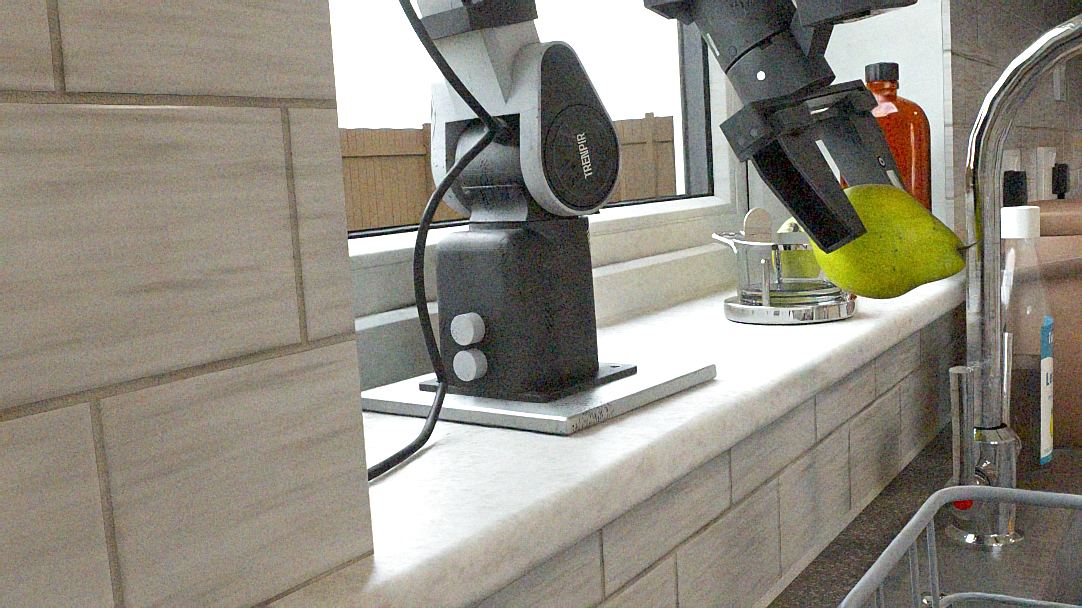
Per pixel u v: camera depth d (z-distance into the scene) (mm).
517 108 547
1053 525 758
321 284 338
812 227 631
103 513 273
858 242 631
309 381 334
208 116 299
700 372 605
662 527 543
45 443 259
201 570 300
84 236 267
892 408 909
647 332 813
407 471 462
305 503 334
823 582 691
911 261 627
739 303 833
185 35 292
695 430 517
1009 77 684
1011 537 721
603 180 569
